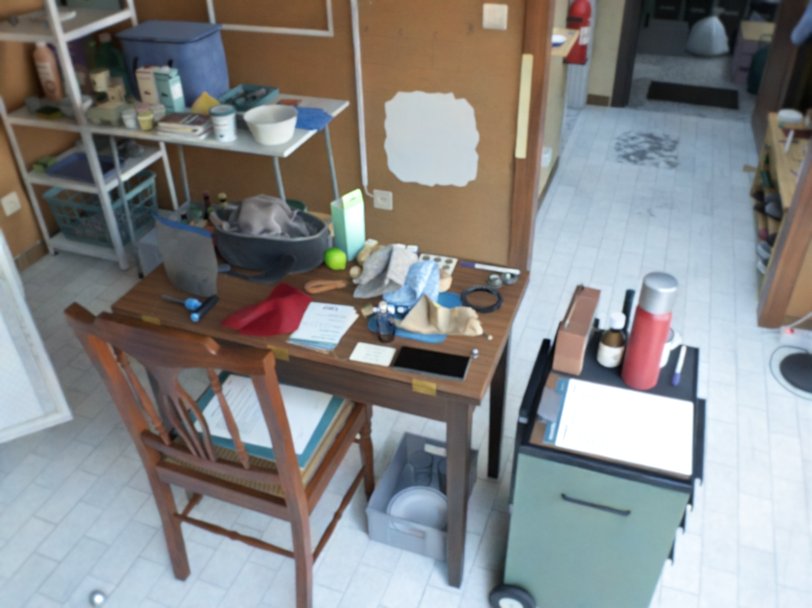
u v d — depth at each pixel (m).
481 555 1.937
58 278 3.141
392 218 3.080
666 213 3.505
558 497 1.496
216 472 1.641
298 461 1.627
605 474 1.410
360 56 2.703
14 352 2.014
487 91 2.604
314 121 2.565
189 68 2.664
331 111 2.707
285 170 3.138
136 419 1.576
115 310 1.661
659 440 1.441
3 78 2.905
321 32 2.692
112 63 2.977
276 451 1.421
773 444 2.236
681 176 3.846
